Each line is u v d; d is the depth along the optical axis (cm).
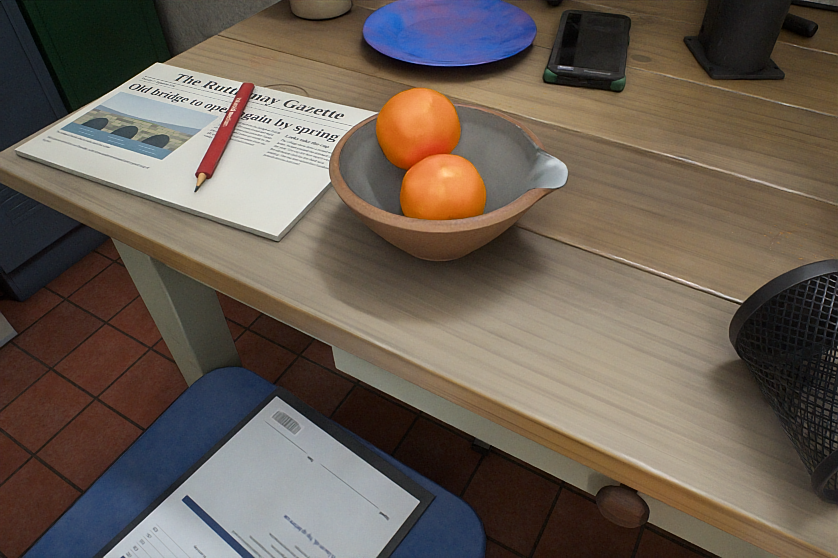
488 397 34.9
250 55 66.6
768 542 30.0
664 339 37.5
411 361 36.8
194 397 69.7
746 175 49.5
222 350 76.8
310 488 61.3
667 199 47.4
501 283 41.1
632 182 49.0
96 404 122.4
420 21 71.2
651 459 31.8
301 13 72.7
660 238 44.1
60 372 128.2
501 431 44.6
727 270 41.7
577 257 42.8
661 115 56.4
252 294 42.0
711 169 50.5
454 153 45.8
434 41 67.2
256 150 52.1
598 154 51.9
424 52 65.2
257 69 64.2
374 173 43.8
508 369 36.1
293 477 62.2
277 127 54.7
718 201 47.1
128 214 47.1
